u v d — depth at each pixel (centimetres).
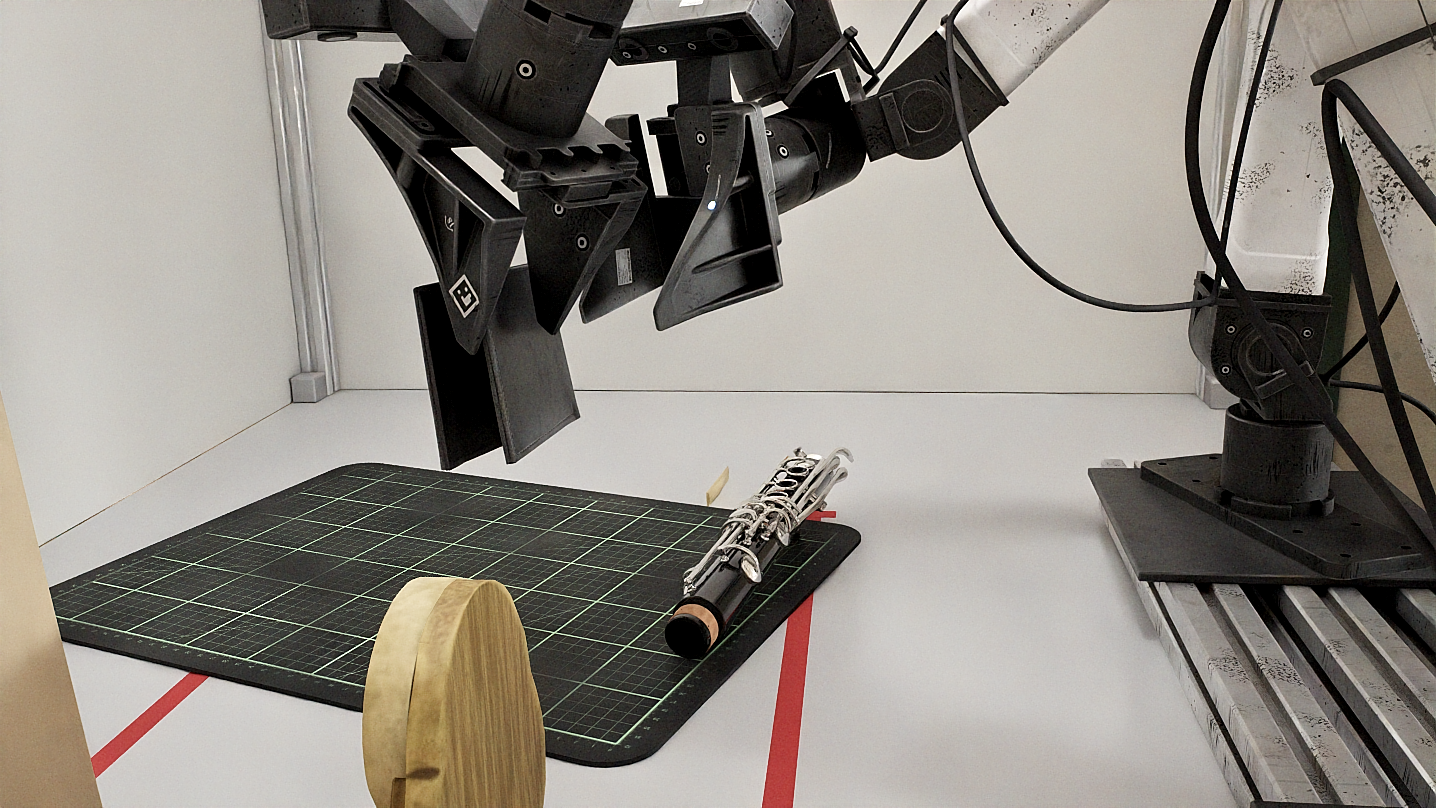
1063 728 65.0
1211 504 80.7
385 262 135.8
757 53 75.4
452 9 60.4
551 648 74.9
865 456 110.8
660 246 75.2
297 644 76.5
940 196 126.3
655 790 60.5
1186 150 38.7
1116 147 122.8
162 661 74.9
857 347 131.3
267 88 129.4
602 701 68.5
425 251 134.8
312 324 135.6
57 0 96.6
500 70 54.1
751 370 133.5
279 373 132.4
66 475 98.1
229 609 81.8
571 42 53.3
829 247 129.0
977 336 129.4
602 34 54.7
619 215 60.1
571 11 52.5
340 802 60.3
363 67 130.6
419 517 97.8
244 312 125.1
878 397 130.2
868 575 85.1
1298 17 36.7
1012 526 93.2
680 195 74.1
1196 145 38.6
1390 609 73.8
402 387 139.2
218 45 119.9
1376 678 60.8
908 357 130.9
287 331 134.1
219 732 67.1
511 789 33.8
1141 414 121.2
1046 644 74.4
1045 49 73.1
